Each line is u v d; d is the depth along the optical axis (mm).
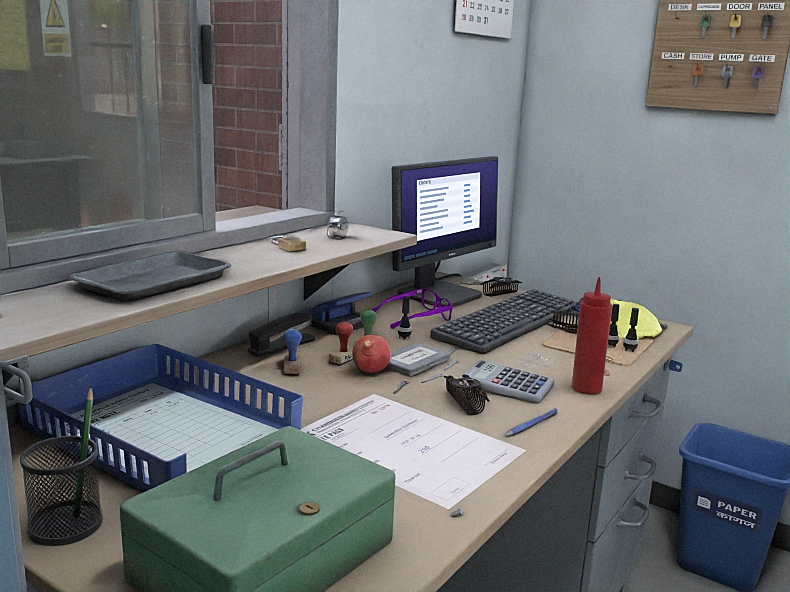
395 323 1625
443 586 1763
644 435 1685
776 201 2001
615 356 1513
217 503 791
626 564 1796
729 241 2089
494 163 1915
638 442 1651
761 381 2119
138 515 765
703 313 2171
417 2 1789
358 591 806
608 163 2237
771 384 2106
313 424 1176
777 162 1980
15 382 1134
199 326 1419
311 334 1571
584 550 1525
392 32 1732
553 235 2386
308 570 771
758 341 2101
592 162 2264
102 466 1012
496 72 2177
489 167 1900
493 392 1319
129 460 968
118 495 963
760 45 1928
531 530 1588
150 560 762
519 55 2274
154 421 1153
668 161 2137
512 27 2203
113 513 924
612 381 1397
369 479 850
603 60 2182
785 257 2017
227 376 1210
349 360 1434
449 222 1806
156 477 942
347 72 1628
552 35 2252
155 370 1311
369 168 1762
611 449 1474
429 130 1943
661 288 2225
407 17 1768
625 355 1521
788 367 2071
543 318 1699
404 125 1846
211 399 1238
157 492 806
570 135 2285
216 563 696
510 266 2497
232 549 717
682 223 2151
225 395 1223
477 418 1223
